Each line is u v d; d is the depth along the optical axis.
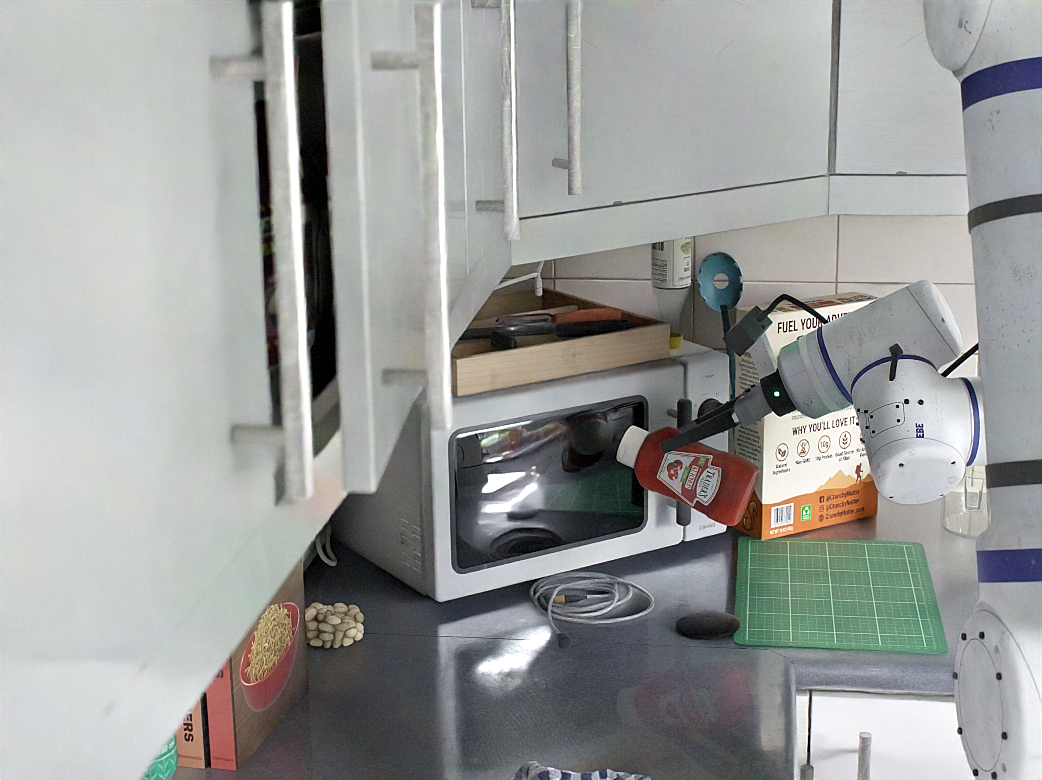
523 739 1.783
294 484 0.867
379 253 0.993
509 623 2.074
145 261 0.738
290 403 0.856
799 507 2.345
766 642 2.002
